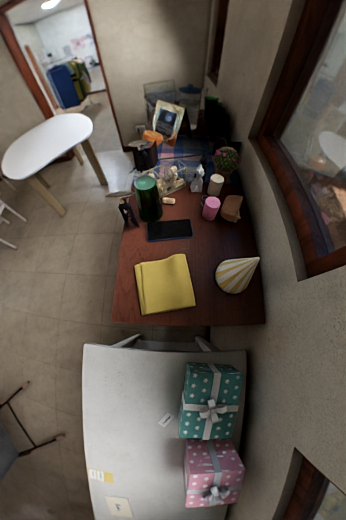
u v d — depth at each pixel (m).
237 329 0.626
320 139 1.312
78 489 0.648
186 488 0.226
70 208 1.628
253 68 0.303
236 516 0.190
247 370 0.484
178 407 0.425
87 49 1.979
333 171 1.698
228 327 0.738
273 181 0.399
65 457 0.789
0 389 0.972
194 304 0.428
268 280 0.424
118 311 0.438
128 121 1.496
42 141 1.032
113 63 0.840
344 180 1.841
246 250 0.489
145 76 0.999
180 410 0.397
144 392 0.444
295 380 0.253
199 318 0.427
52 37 1.374
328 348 0.192
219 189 0.527
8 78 0.651
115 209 1.587
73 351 1.148
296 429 0.197
